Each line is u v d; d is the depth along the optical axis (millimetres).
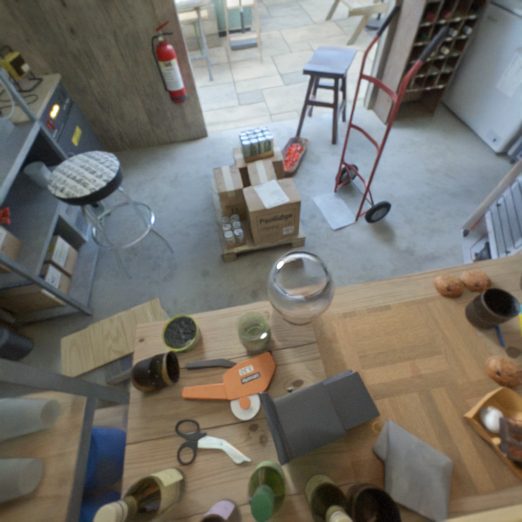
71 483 562
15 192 1727
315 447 424
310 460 585
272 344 727
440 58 2296
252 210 1567
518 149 2122
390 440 573
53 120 1857
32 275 1346
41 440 609
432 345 694
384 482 536
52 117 1851
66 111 2030
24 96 1823
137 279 1899
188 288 1829
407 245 1887
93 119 2454
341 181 2181
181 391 680
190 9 3633
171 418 649
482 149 2369
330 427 436
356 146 2519
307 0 4892
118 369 1529
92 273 1855
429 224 1971
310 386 470
